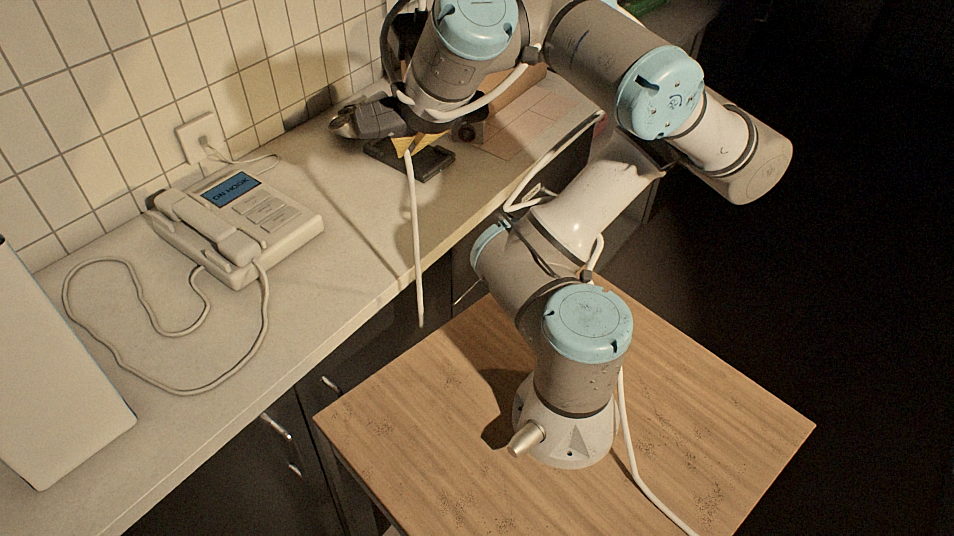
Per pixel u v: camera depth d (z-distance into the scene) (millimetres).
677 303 2067
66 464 685
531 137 1167
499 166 1104
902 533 1545
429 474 700
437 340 834
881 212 2408
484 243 704
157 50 905
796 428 747
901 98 3008
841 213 2402
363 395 772
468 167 1101
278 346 819
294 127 1187
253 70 1054
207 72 986
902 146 2723
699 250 2248
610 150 656
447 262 1055
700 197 2461
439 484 692
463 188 1059
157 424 737
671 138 496
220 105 1033
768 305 2065
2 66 761
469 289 1186
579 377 606
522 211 1219
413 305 1026
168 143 987
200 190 1046
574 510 674
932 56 2995
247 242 864
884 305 2072
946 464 1676
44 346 597
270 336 831
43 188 865
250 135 1111
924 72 3051
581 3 463
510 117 1215
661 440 734
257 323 846
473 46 442
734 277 2154
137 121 930
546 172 1227
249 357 800
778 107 2941
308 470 993
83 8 803
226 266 852
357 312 862
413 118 571
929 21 2925
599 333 587
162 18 890
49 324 588
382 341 996
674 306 2057
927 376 1874
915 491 1621
